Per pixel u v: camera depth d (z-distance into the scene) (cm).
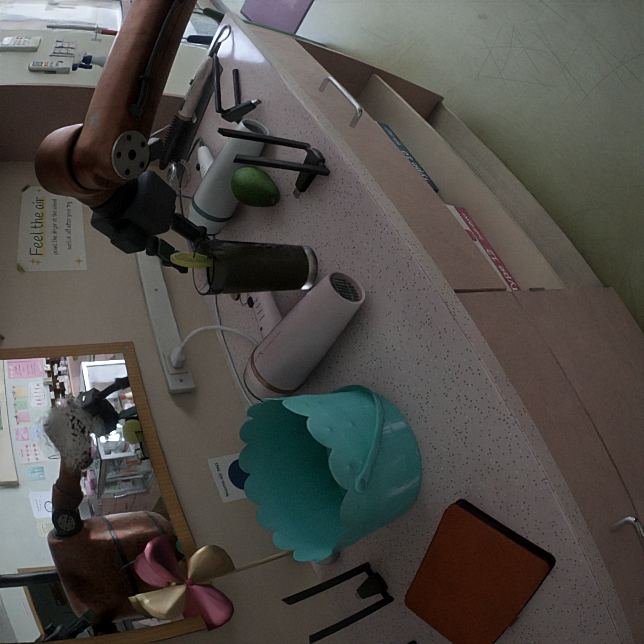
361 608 52.4
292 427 54.2
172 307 82.9
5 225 73.1
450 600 38.5
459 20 128.4
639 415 54.8
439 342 43.0
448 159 94.5
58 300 70.5
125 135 35.7
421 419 44.9
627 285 93.9
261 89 69.2
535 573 30.9
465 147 123.1
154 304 78.9
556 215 110.4
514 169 120.3
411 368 46.0
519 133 117.3
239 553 58.2
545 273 77.4
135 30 35.2
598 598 26.0
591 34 90.9
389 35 155.9
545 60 105.7
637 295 91.5
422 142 100.2
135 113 35.7
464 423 40.5
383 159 63.3
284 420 53.0
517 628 32.5
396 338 47.6
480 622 34.9
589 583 27.3
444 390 42.5
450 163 94.2
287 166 51.4
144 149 38.3
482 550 36.0
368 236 50.6
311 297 50.0
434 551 40.9
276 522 48.7
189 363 76.9
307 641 51.8
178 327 80.7
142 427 63.4
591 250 102.3
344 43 177.8
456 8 128.4
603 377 55.2
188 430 68.4
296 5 206.0
